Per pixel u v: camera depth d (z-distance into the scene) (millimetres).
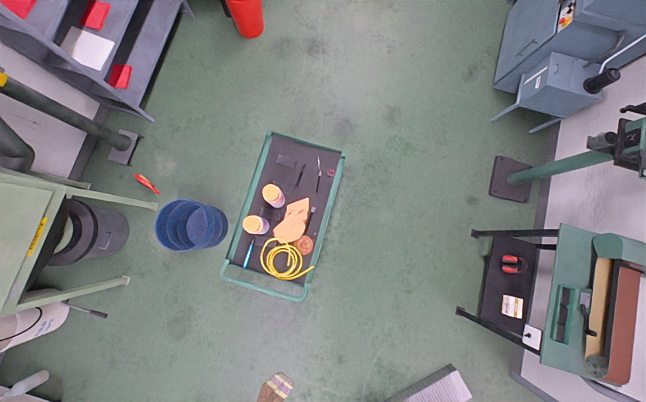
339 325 2043
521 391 1993
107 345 1998
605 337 1248
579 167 1639
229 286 2073
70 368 1971
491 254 1918
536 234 1550
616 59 1738
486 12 2461
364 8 2448
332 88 2328
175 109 2278
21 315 1682
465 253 2136
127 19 1738
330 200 1369
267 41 2385
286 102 2302
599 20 1514
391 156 2245
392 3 2460
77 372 1968
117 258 2091
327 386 1979
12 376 1958
